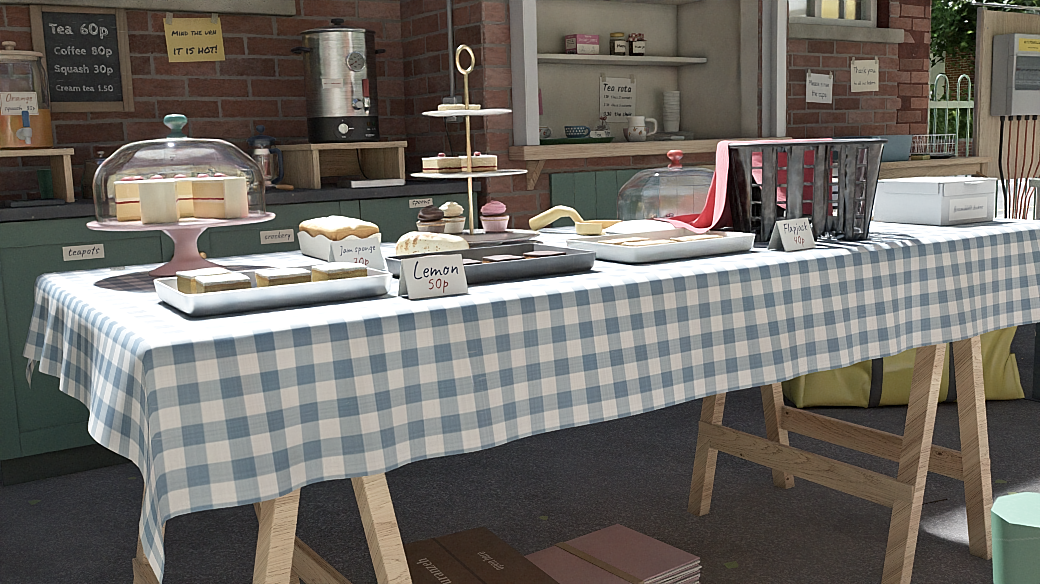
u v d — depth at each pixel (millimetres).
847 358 1632
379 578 1358
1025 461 2784
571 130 3905
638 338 1399
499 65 3501
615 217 3835
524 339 1301
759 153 1986
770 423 2602
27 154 2846
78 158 3346
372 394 1173
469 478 2794
